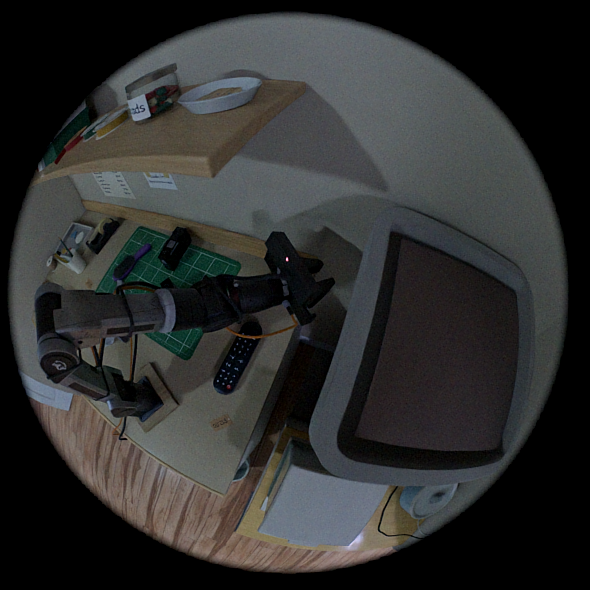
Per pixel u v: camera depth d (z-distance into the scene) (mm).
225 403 512
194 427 483
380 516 493
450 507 377
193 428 482
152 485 925
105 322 207
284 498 298
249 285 374
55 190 565
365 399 257
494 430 187
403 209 321
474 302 253
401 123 236
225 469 441
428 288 270
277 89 208
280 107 203
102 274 662
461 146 215
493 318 242
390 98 209
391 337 257
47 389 816
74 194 705
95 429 1038
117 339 570
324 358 1270
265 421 949
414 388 221
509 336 234
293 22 126
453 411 203
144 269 662
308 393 1193
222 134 157
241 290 365
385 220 310
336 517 274
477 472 155
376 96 215
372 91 210
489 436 185
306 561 669
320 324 1012
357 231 464
